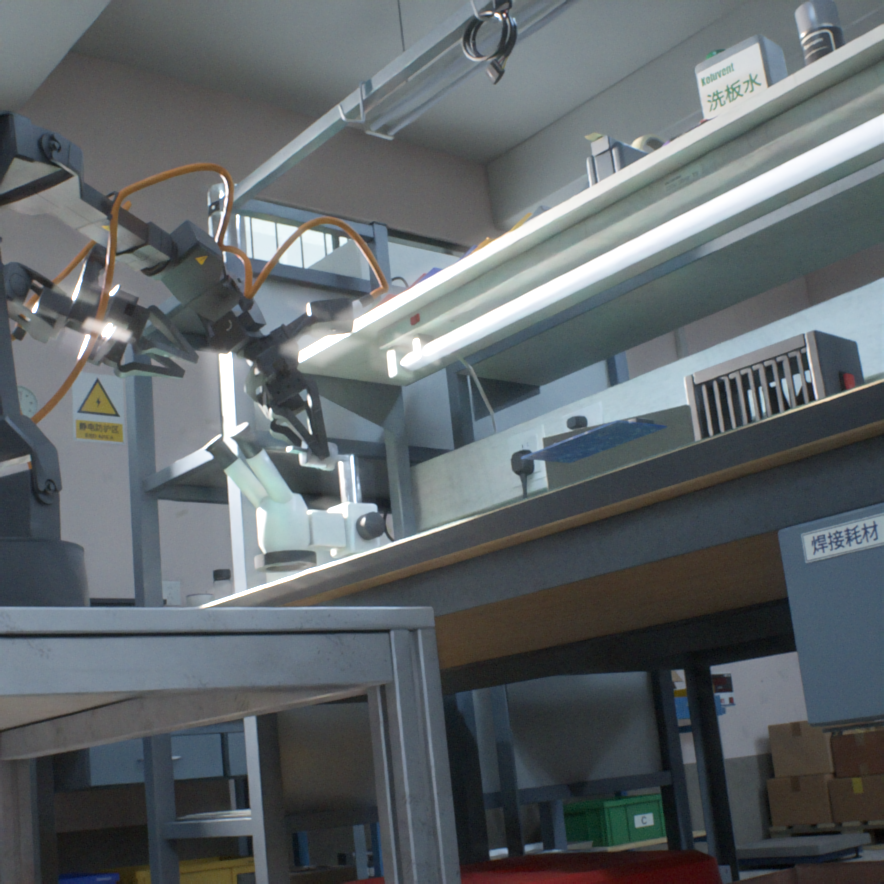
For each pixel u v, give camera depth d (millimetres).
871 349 1603
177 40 4933
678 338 6789
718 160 1518
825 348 1245
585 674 2451
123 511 4560
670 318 2232
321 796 2098
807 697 772
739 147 1495
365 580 1115
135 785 3606
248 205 2221
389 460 2293
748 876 5260
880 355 1593
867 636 744
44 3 4050
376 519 1990
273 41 5014
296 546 1900
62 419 4504
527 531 961
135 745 3514
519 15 4192
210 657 836
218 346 1332
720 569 1271
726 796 2562
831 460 788
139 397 2480
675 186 1568
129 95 5038
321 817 2064
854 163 1598
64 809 4139
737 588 1441
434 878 896
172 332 1405
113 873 3779
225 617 848
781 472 816
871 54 1339
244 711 1097
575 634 1763
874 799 5775
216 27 4877
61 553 985
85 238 4749
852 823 5841
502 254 1779
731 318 7185
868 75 1362
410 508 2268
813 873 2102
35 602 952
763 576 1361
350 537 1981
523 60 5339
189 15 4781
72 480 4468
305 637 882
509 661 2023
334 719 2153
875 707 735
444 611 1067
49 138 1094
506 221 6092
